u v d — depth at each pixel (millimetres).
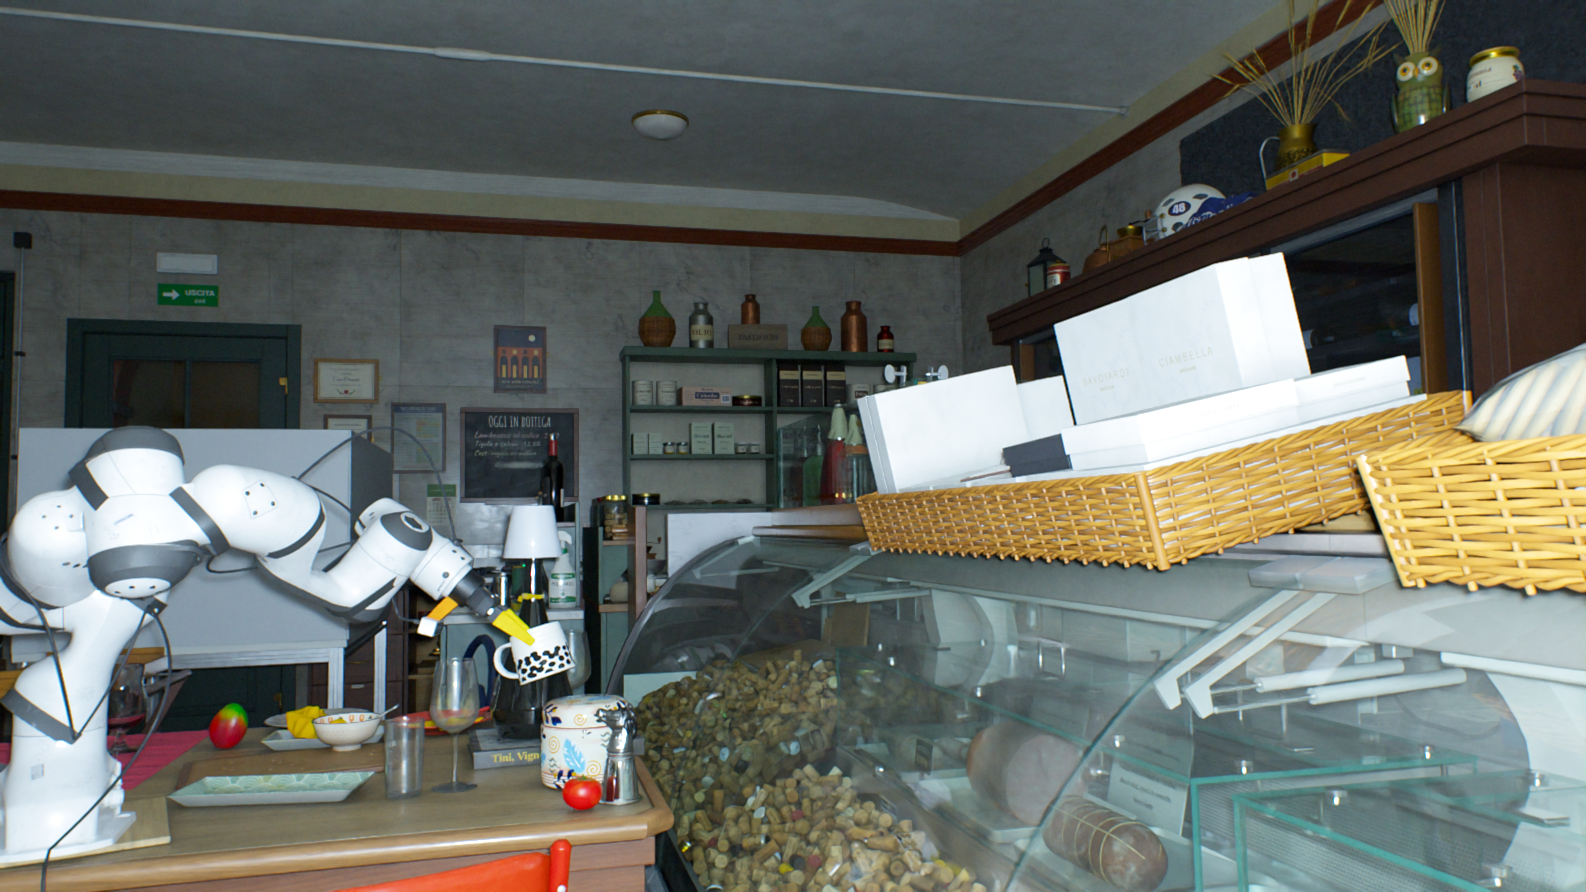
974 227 7124
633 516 3797
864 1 4490
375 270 6390
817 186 6944
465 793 1773
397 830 1565
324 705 5626
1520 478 684
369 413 6326
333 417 6257
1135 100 5299
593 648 4336
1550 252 2644
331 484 3760
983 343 6988
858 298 7141
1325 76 4034
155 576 1341
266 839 1534
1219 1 4388
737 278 6943
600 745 1777
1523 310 2611
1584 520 654
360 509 4027
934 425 1841
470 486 6422
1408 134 2790
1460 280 2733
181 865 1450
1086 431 1217
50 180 5998
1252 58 4419
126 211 6061
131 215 6087
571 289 6671
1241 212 3418
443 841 1534
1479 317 2668
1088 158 5638
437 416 6409
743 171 6624
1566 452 647
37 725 1523
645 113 5621
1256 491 1121
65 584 1421
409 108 5554
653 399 6736
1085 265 4540
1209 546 1103
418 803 1715
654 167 6523
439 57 4573
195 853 1476
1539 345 2615
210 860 1460
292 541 1477
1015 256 6548
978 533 1538
